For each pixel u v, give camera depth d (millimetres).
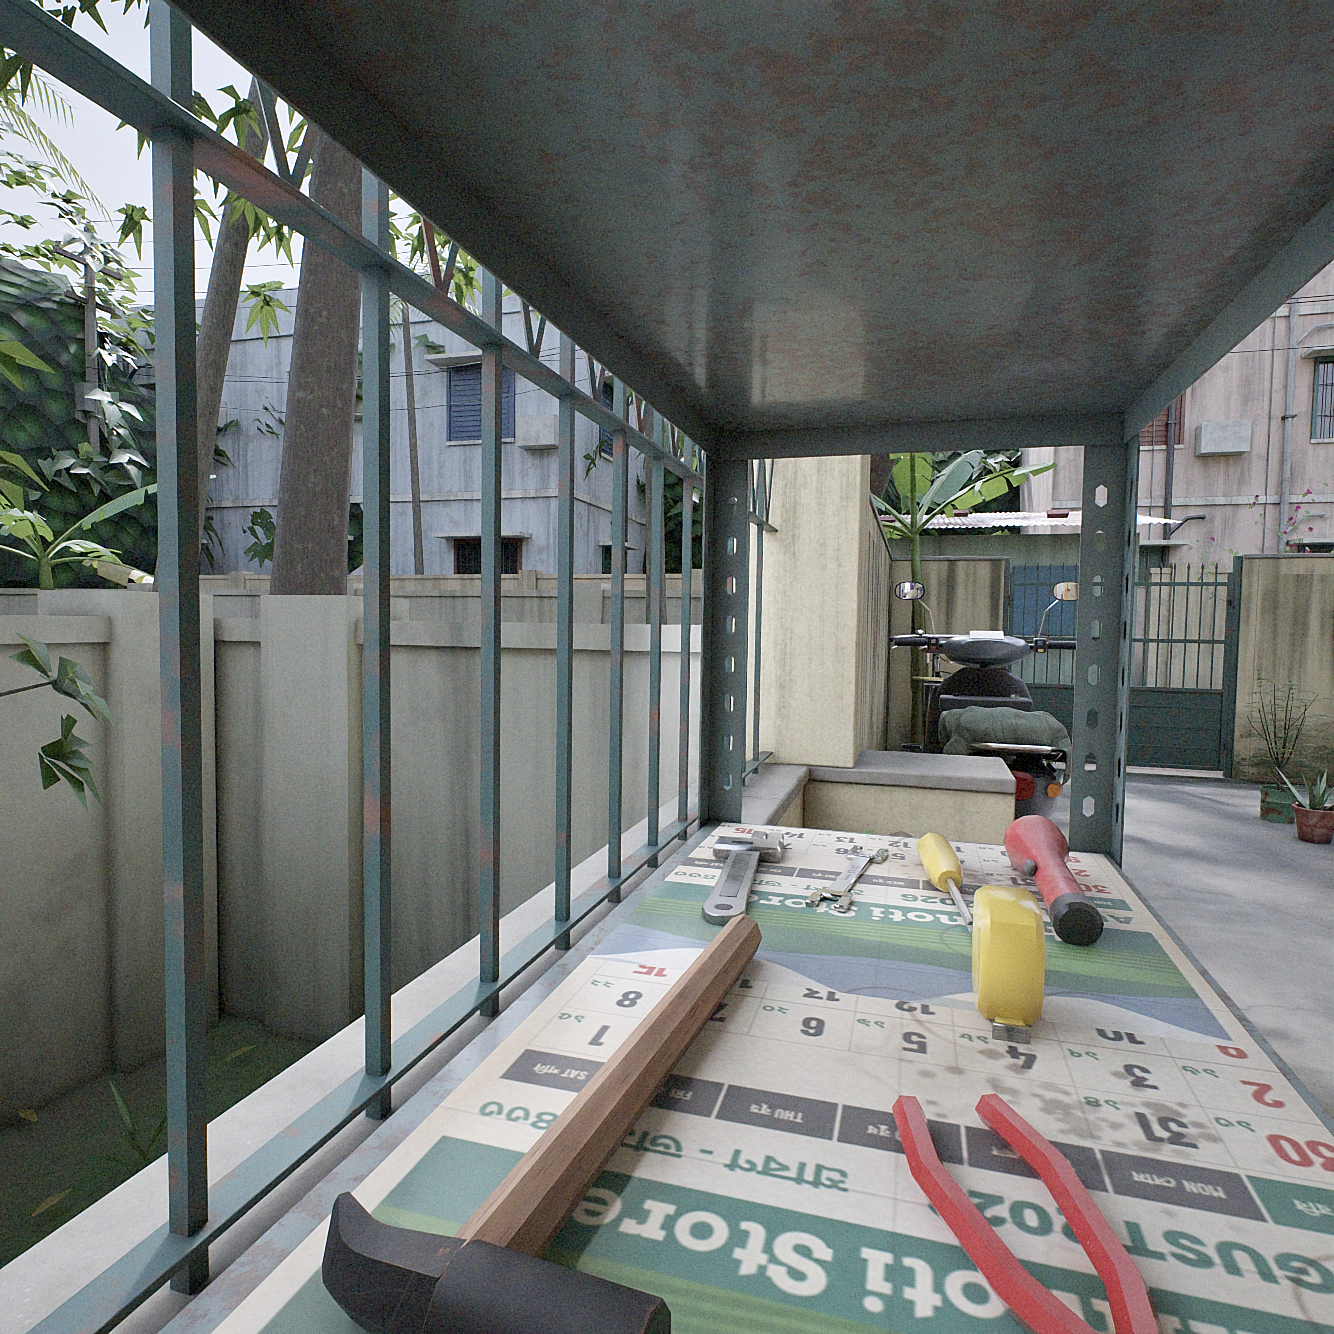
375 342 445
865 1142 307
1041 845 615
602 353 502
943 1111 327
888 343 535
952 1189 266
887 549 5725
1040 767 2377
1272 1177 291
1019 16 248
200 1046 346
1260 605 5959
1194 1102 336
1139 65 269
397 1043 502
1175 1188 284
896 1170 291
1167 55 264
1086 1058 370
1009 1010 389
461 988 579
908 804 1634
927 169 331
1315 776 5910
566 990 430
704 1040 381
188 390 331
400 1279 212
